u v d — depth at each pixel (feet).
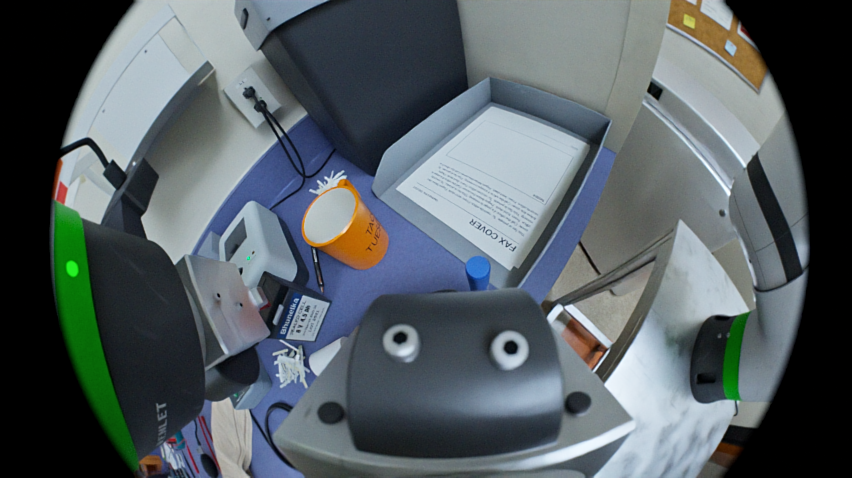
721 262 1.667
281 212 1.328
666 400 0.383
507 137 1.099
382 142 1.066
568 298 2.446
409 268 0.913
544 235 0.823
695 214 1.010
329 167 1.393
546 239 0.814
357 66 0.689
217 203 1.094
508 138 1.094
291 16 0.353
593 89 0.743
